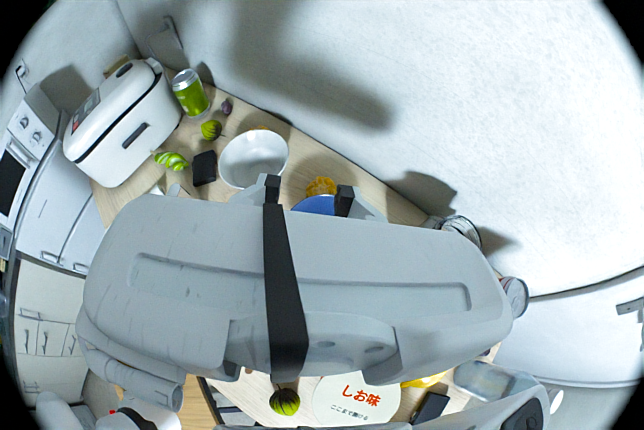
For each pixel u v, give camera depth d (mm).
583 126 85
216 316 58
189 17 280
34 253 263
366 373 82
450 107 196
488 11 85
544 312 295
